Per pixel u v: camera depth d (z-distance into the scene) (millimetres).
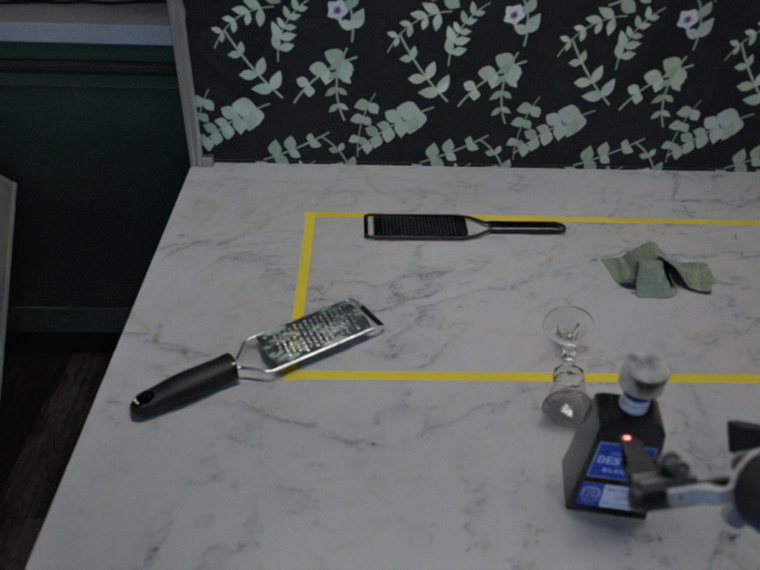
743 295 996
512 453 754
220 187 1195
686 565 655
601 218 1153
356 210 1149
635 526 687
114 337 1881
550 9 1117
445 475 728
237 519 679
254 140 1243
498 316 940
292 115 1216
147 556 644
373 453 748
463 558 653
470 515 691
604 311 956
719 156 1283
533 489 718
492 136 1249
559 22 1130
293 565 642
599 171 1287
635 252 1031
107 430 762
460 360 869
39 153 1503
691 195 1225
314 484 714
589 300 975
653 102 1217
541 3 1111
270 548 655
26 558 1415
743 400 829
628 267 1039
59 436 1668
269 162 1270
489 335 909
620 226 1135
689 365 875
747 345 909
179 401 782
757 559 662
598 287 1000
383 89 1191
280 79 1177
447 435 772
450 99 1205
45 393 1777
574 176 1268
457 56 1160
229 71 1166
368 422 783
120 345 871
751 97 1215
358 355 870
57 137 1482
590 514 696
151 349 867
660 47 1158
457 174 1260
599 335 916
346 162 1274
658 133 1252
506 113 1223
